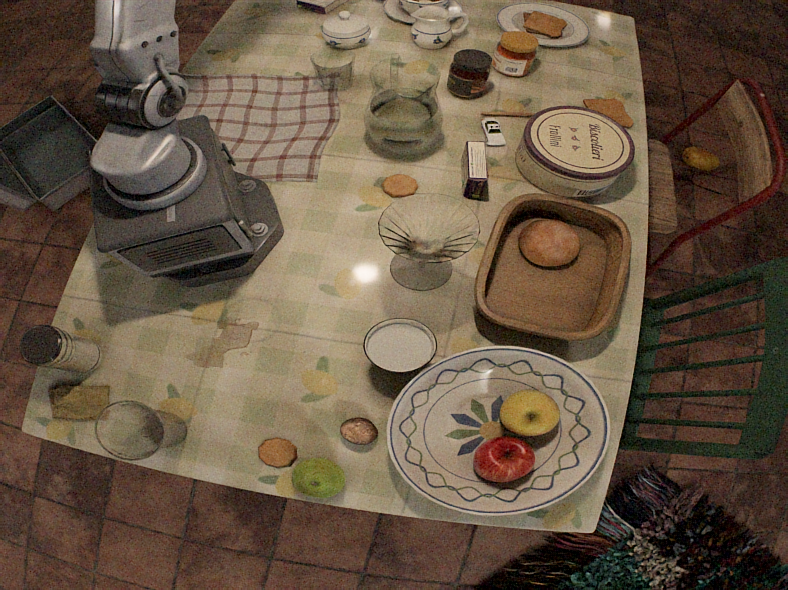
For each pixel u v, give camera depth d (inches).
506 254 32.58
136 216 24.53
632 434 41.32
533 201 31.61
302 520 56.00
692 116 44.57
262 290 32.29
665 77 74.25
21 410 59.55
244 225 26.91
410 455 27.90
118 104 19.27
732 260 64.65
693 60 75.87
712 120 71.68
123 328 31.67
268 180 34.46
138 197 23.73
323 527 55.75
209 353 31.20
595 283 32.01
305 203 33.96
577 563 53.15
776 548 52.83
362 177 34.47
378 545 55.10
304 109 36.21
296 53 38.06
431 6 34.72
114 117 20.11
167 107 20.18
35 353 25.96
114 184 22.93
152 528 55.47
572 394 28.63
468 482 27.94
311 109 36.19
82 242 66.14
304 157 34.95
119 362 31.04
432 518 28.32
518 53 35.26
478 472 27.25
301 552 54.84
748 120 36.93
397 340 28.16
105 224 24.45
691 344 61.42
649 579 52.55
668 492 55.33
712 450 29.66
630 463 57.39
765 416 26.48
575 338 28.35
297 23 39.25
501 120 35.84
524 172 33.71
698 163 66.28
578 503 28.37
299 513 56.25
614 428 29.65
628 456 57.62
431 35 35.85
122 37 16.18
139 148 20.98
